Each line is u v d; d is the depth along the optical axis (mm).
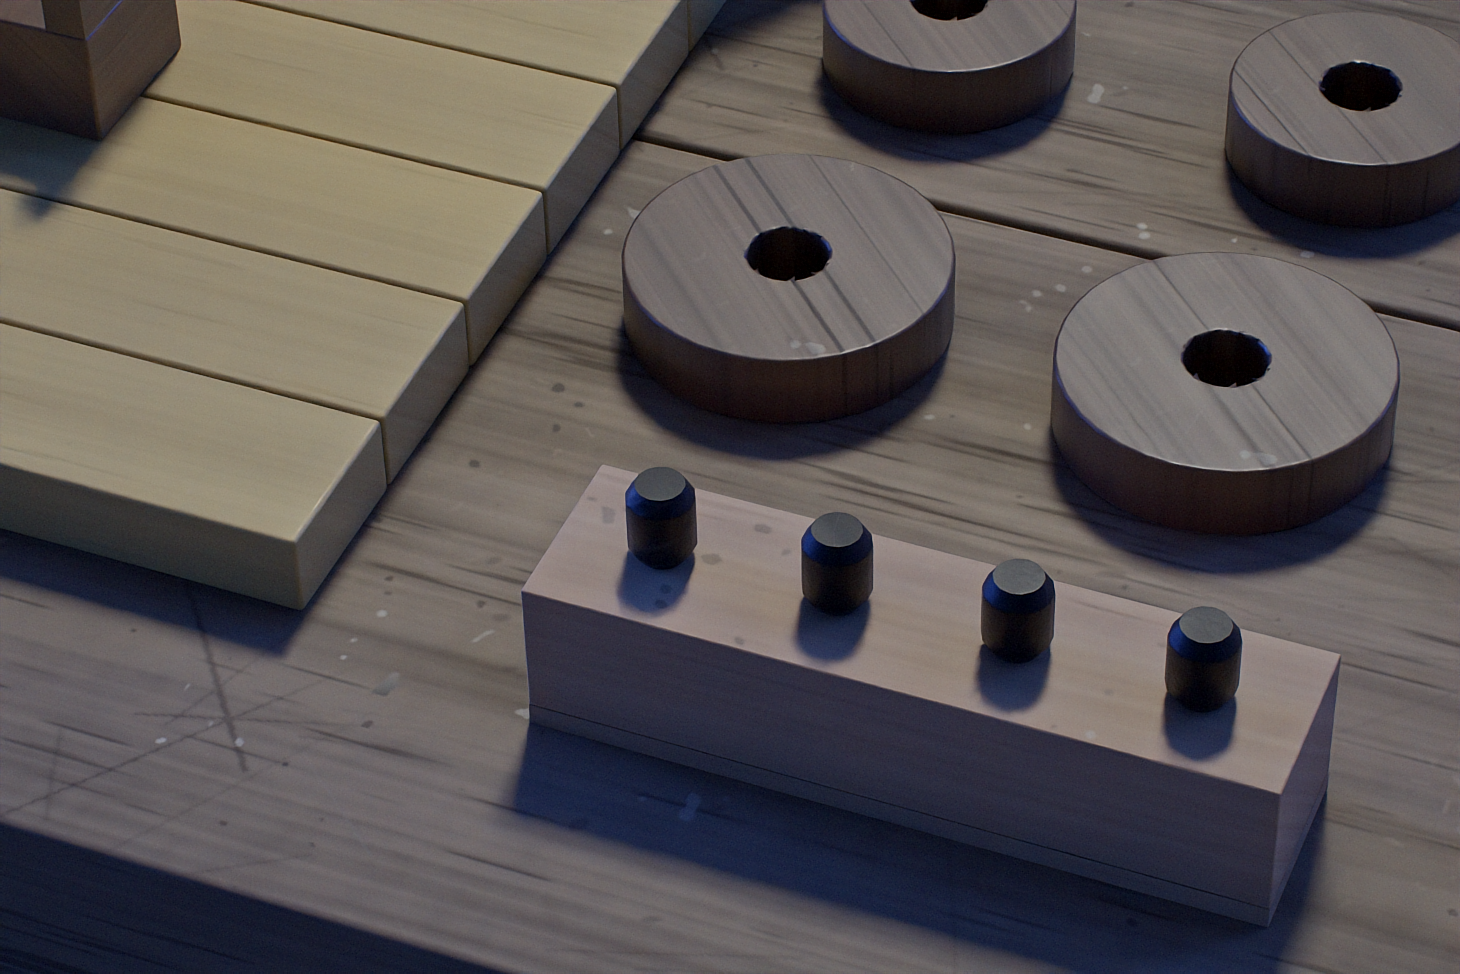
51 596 525
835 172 568
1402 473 537
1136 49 606
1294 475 523
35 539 533
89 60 565
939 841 491
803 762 492
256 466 524
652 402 550
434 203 563
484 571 527
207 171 569
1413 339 556
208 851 492
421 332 543
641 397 551
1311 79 581
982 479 538
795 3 616
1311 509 528
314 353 540
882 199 563
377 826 494
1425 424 544
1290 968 475
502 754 503
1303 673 479
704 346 541
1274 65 584
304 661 515
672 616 488
